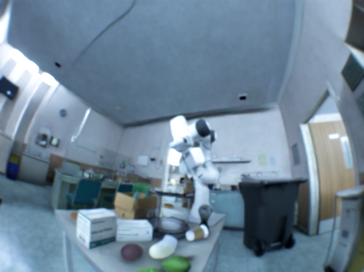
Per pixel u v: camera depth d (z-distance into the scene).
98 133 4.253
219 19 1.239
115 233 0.343
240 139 3.151
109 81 2.533
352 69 0.444
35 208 0.944
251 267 0.789
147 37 1.576
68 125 3.183
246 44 1.501
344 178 1.028
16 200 0.722
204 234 0.457
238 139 3.175
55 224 0.923
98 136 4.244
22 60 1.478
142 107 3.542
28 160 1.693
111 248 0.277
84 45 1.584
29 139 1.961
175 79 2.411
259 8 0.964
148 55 1.897
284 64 1.875
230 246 1.362
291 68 1.815
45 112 2.453
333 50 0.633
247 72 1.993
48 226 0.788
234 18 1.183
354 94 0.505
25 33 0.824
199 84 2.478
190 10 1.175
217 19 1.244
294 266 0.546
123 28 1.407
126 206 0.581
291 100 2.138
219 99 2.860
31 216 0.713
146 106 3.474
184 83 2.497
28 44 1.091
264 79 2.050
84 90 2.843
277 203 1.199
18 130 1.638
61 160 2.848
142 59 1.978
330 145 1.385
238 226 1.954
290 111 2.265
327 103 1.841
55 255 0.443
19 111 1.667
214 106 3.155
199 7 1.125
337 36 0.475
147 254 0.298
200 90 2.649
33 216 0.746
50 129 2.605
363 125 0.425
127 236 0.362
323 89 1.029
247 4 0.966
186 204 2.201
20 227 0.389
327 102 1.814
